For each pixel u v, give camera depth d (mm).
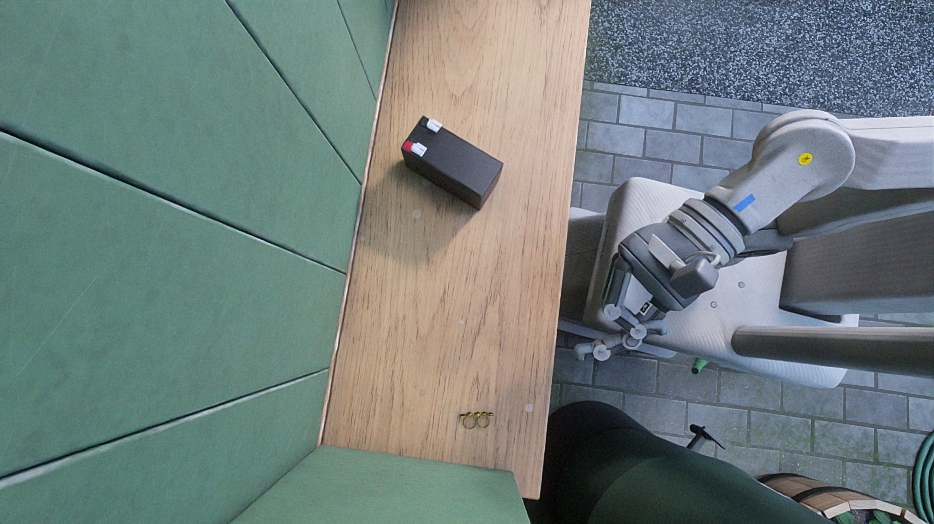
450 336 451
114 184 151
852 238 619
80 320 145
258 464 300
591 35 1569
